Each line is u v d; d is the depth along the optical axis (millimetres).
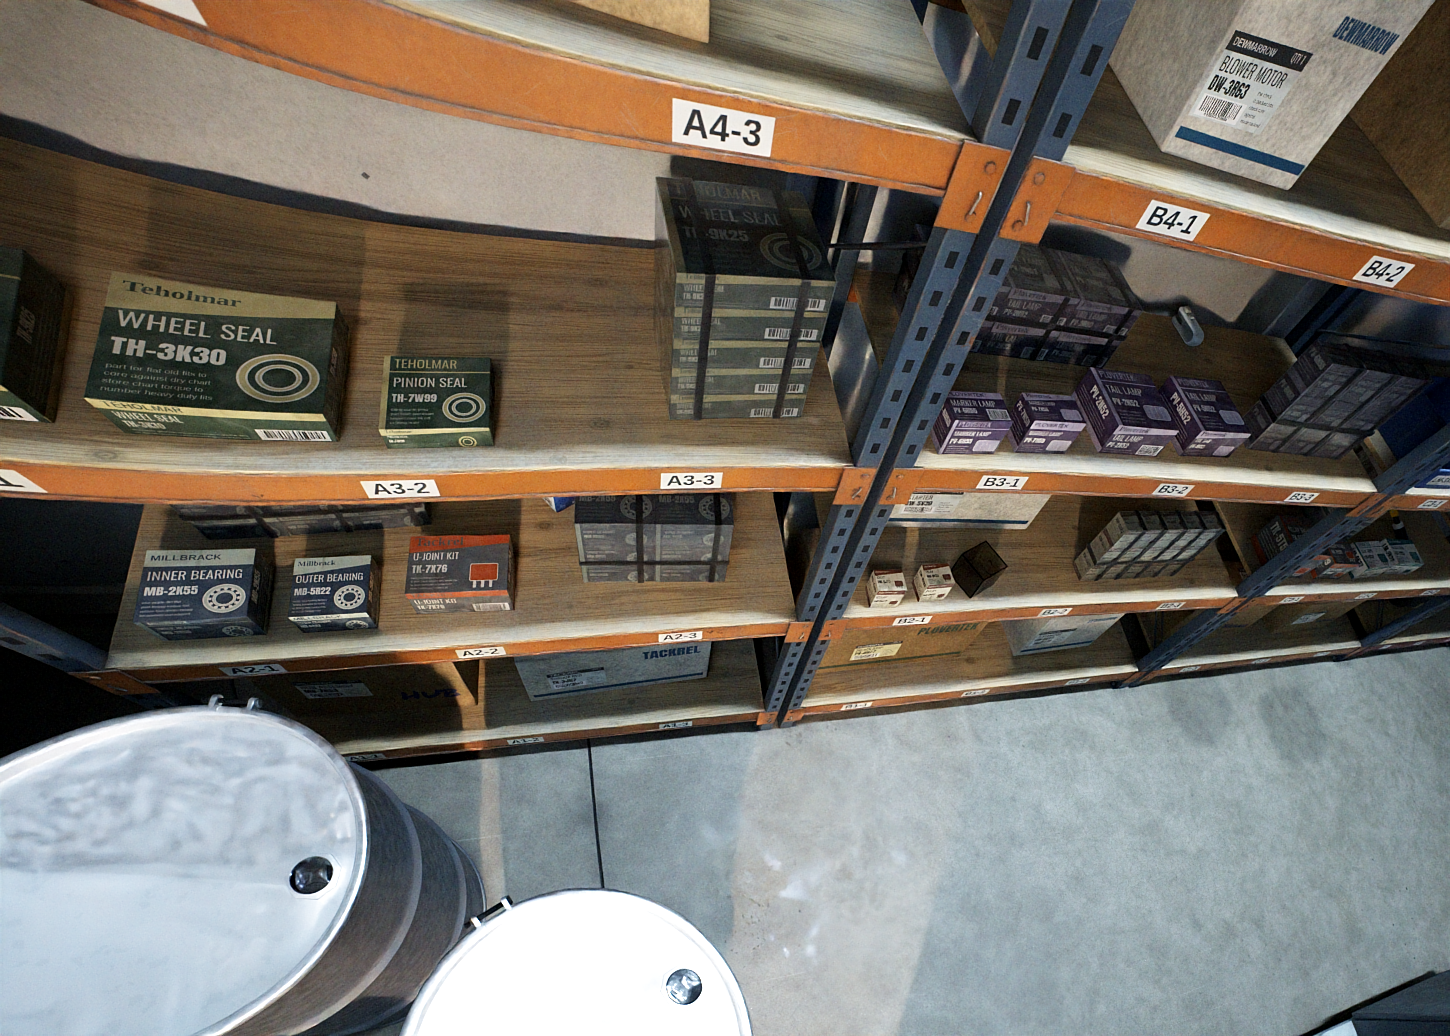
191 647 1040
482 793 1645
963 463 1051
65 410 703
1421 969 2248
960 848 1952
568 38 473
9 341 675
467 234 968
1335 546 1910
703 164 991
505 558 1185
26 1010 767
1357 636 2887
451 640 1169
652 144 529
